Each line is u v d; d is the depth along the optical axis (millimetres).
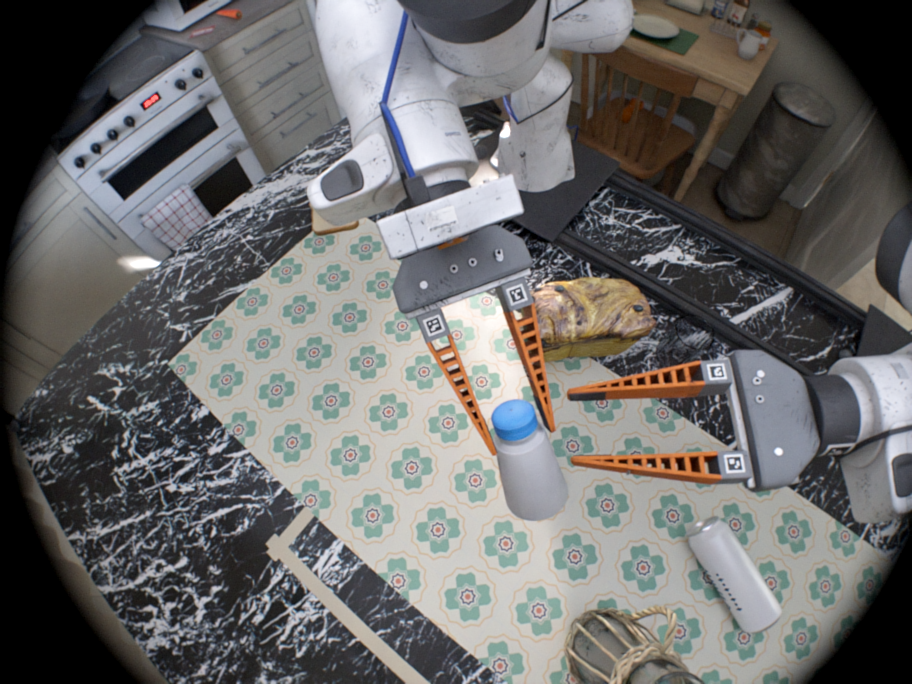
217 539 617
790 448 277
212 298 813
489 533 616
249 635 557
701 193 2062
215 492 649
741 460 286
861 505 271
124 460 671
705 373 320
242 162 1607
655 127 1623
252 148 1654
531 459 343
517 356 741
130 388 731
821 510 609
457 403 705
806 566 574
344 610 574
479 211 252
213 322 785
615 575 585
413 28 276
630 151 1557
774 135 1583
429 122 276
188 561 601
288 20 1441
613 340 673
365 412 701
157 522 626
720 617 552
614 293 632
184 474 661
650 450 664
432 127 276
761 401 293
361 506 636
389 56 268
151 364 752
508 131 807
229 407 709
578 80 2291
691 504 625
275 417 700
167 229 1423
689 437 671
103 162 1159
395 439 680
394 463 664
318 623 566
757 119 1665
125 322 795
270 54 1467
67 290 1312
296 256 848
